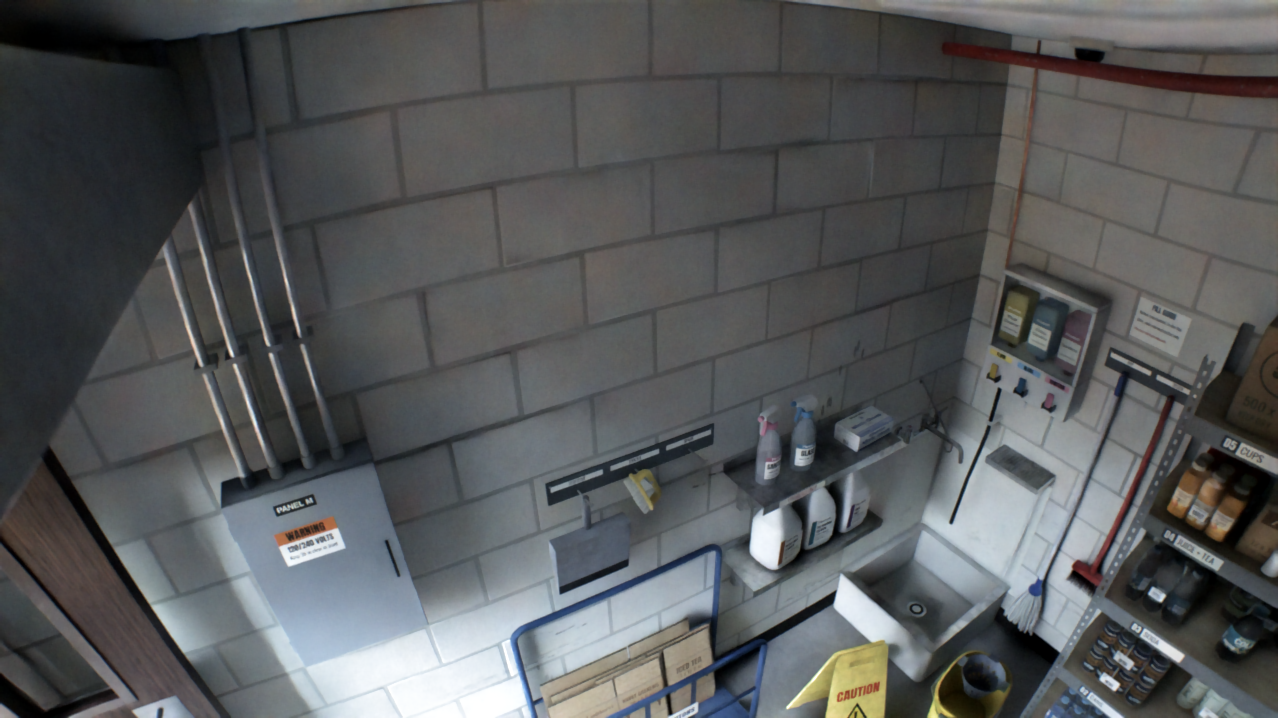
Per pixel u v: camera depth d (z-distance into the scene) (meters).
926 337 2.496
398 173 1.238
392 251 1.300
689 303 1.786
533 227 1.451
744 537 2.391
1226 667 1.549
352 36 1.064
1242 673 1.529
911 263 2.244
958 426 2.851
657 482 2.023
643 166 1.531
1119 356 2.049
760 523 2.232
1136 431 2.050
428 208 1.303
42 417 0.292
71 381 0.337
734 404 2.054
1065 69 1.541
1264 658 1.566
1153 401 1.966
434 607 1.764
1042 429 2.441
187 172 0.878
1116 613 1.807
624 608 2.212
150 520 1.210
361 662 1.703
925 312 2.420
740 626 2.683
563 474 1.808
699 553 2.243
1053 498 2.456
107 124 0.507
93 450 1.087
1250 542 1.443
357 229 1.239
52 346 0.323
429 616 1.768
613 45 1.352
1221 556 1.470
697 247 1.719
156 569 1.257
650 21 1.370
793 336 2.066
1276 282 1.529
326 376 1.332
